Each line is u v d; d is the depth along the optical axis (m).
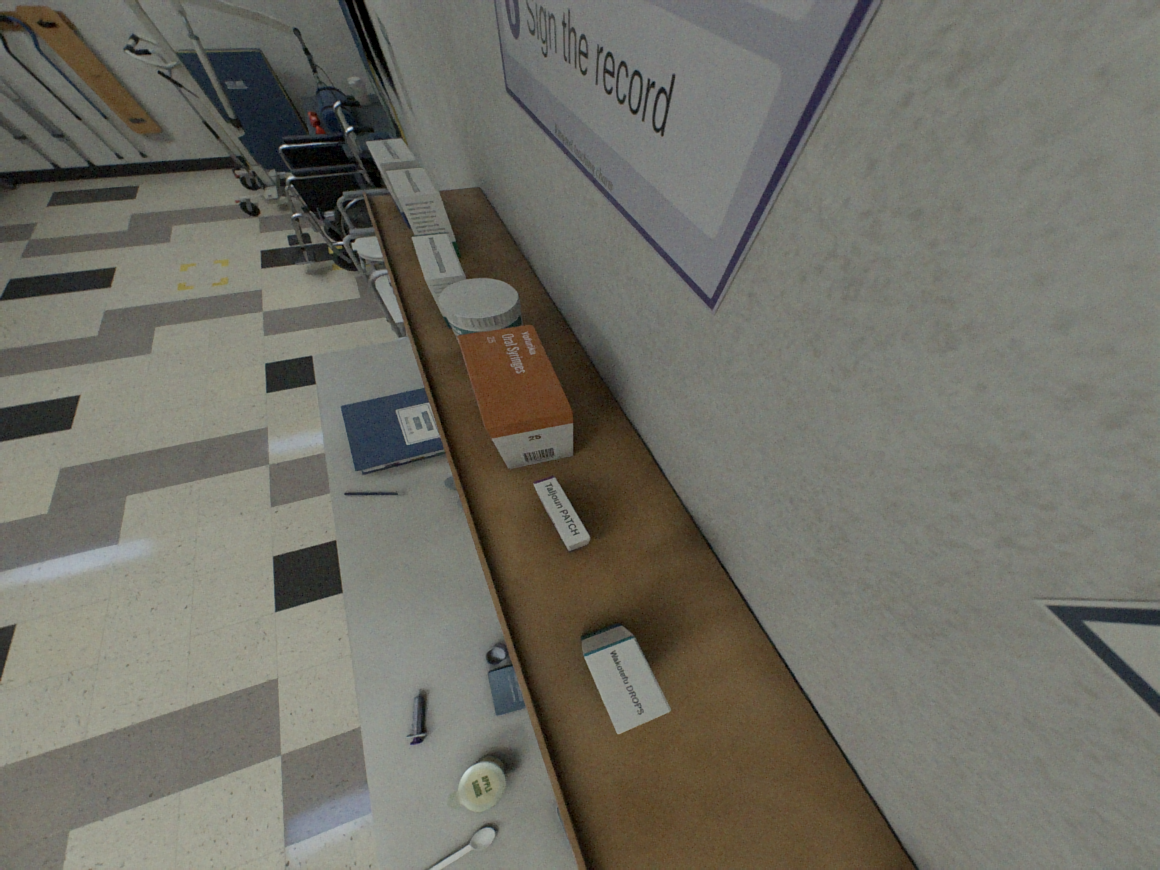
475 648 0.751
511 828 0.617
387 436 0.963
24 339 2.228
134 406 2.016
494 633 0.767
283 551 1.653
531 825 0.620
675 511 0.421
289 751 1.299
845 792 0.300
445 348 0.538
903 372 0.148
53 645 1.429
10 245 2.688
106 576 1.565
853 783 0.303
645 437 0.462
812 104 0.139
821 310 0.171
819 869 0.276
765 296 0.198
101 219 2.909
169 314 2.396
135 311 2.396
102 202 3.034
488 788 0.607
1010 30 0.092
